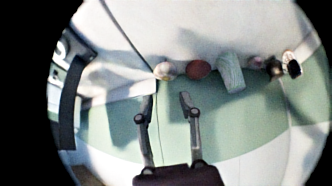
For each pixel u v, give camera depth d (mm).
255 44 166
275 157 185
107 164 212
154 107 274
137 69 224
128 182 192
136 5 60
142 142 53
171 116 263
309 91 96
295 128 173
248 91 268
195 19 113
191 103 95
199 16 107
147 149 51
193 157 53
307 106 110
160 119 262
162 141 243
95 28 51
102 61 137
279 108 238
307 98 110
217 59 227
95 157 215
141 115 73
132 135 251
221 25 125
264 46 166
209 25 127
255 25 107
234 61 198
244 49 193
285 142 194
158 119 263
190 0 74
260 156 202
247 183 173
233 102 262
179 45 174
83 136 247
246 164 202
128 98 287
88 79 163
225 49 198
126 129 258
